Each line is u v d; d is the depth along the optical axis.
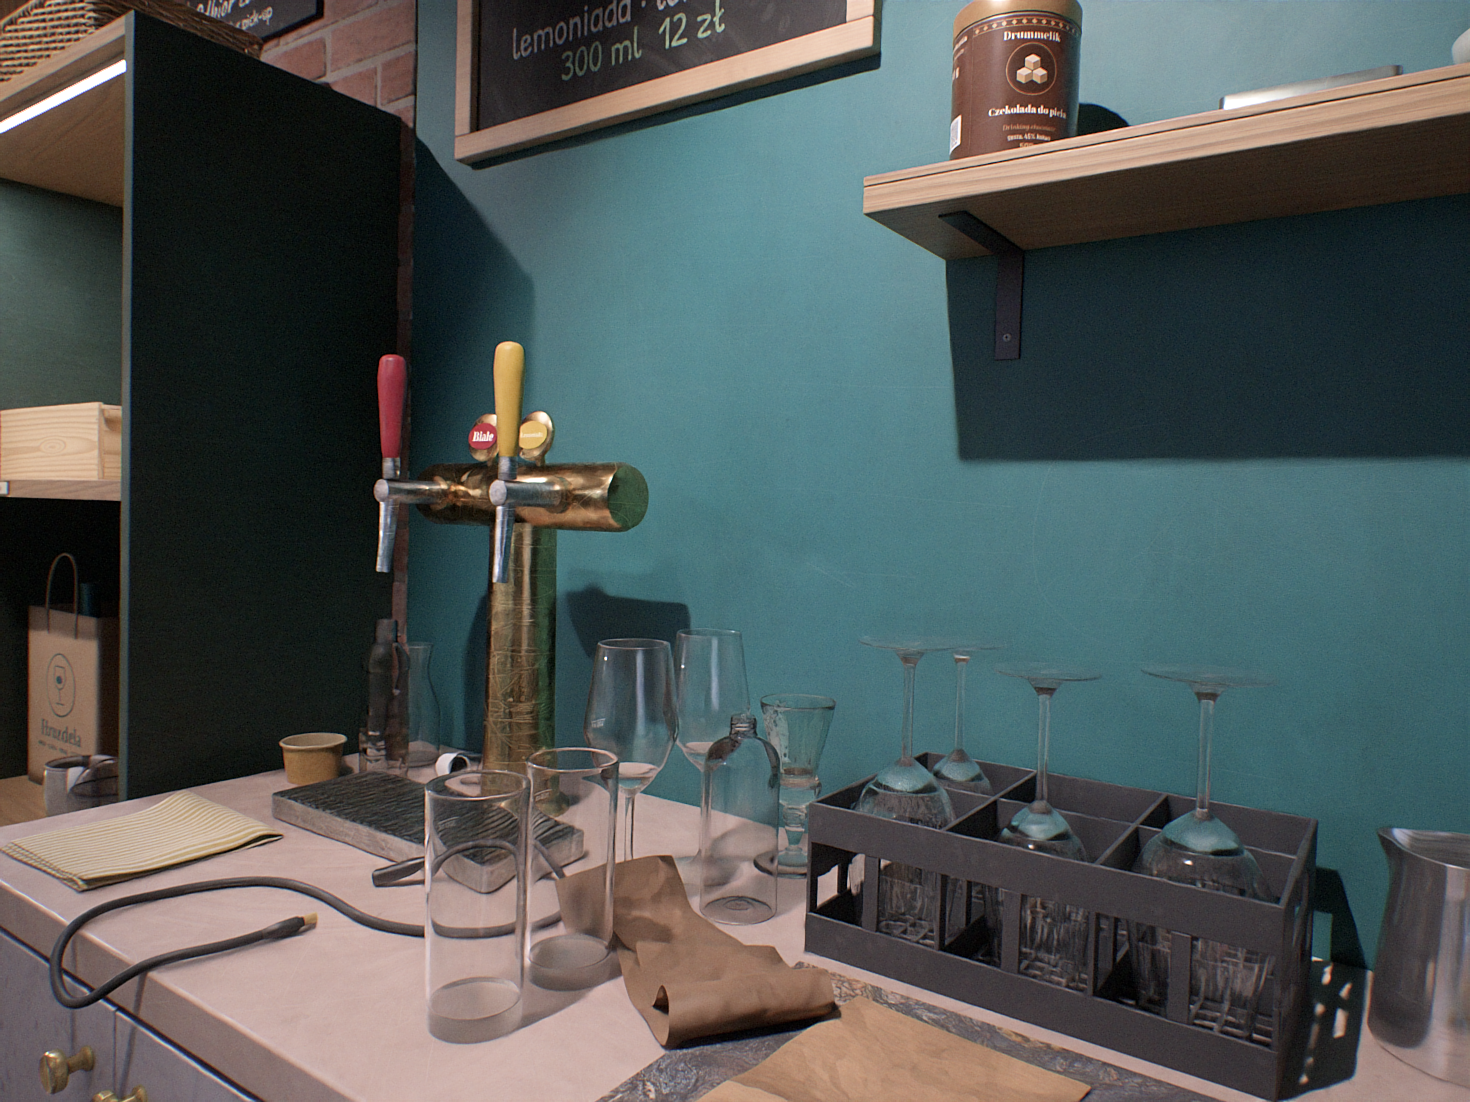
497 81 1.279
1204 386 0.812
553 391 1.239
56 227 1.721
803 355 1.030
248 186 1.223
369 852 0.937
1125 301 0.846
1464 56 0.627
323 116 1.301
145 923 0.768
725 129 1.084
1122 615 0.850
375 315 1.377
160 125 1.136
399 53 1.402
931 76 0.946
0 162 1.575
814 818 0.746
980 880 0.671
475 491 1.072
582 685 1.216
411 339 1.399
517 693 1.048
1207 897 0.590
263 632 1.263
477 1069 0.582
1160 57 0.828
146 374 1.135
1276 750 0.784
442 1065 0.586
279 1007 0.647
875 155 0.981
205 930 0.759
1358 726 0.753
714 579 1.099
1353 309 0.752
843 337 1.003
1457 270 0.715
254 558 1.249
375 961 0.716
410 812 0.981
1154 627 0.836
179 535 1.173
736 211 1.077
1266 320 0.785
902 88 0.963
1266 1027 0.657
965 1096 0.556
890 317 0.973
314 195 1.295
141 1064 0.696
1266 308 0.785
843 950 0.732
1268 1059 0.573
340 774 1.201
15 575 1.692
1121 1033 0.619
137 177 1.119
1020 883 0.655
